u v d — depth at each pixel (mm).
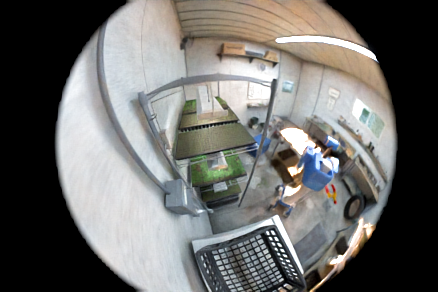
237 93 2864
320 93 2224
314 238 746
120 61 109
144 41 186
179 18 539
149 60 297
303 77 2681
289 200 1178
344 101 1361
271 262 228
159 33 287
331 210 1037
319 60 1437
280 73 2661
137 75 232
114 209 85
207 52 1857
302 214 1254
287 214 1263
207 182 858
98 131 89
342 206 937
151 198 263
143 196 222
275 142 2961
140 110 291
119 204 109
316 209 1226
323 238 633
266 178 2024
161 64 469
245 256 291
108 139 124
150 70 334
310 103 2827
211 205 1374
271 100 413
